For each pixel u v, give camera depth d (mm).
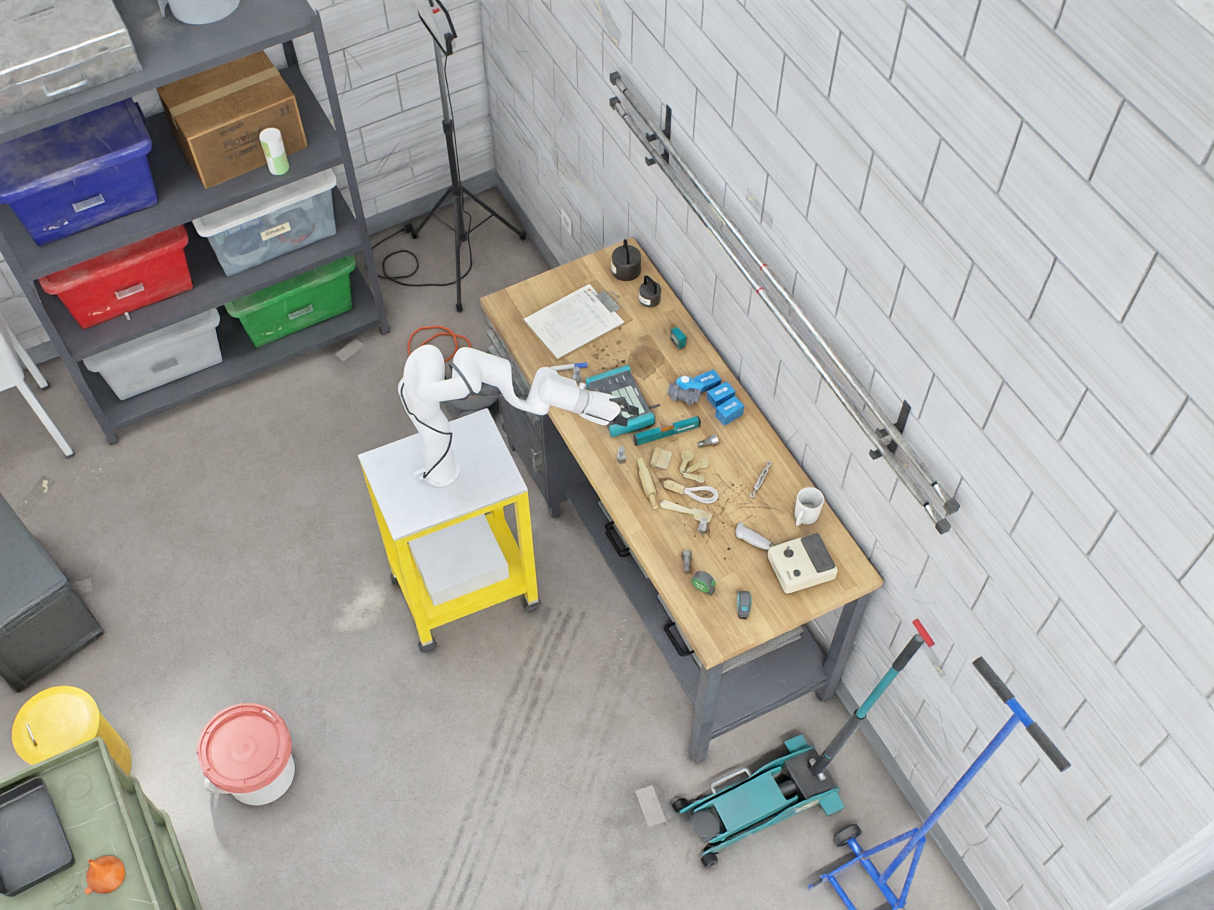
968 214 2852
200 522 5317
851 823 4540
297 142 4864
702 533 4103
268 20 4387
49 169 4487
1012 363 2930
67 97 4252
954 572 3584
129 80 4276
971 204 2827
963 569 3530
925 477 3408
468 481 4313
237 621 5078
